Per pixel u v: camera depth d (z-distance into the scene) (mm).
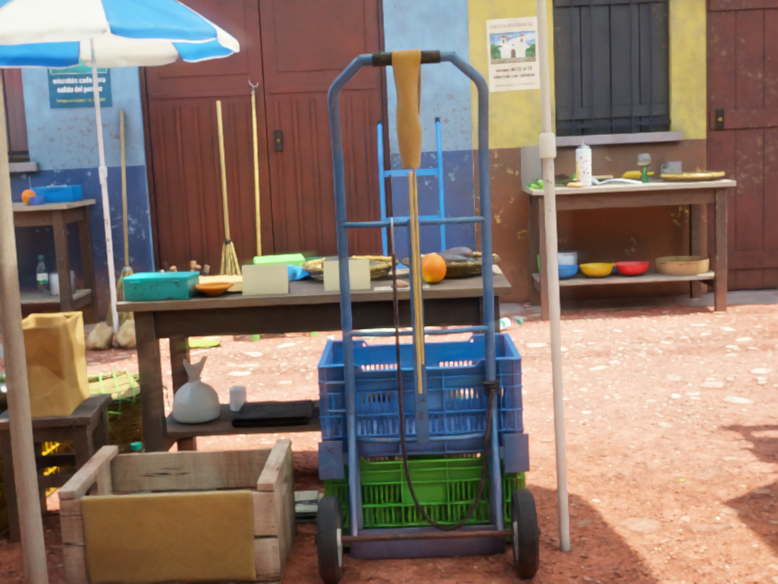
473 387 2499
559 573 2390
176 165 6340
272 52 6233
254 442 3587
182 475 2718
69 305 5834
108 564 2381
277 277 2908
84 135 6254
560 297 6331
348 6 6181
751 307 5782
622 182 5960
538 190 5577
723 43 6169
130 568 2372
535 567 2304
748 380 4126
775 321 5338
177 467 2715
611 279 5746
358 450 2502
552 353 2422
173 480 2720
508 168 6228
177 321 2931
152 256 6370
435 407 2520
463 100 6177
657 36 6170
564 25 6174
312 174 6330
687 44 6104
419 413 2442
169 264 6418
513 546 2438
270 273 2910
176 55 5948
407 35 6132
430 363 2824
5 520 2827
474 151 6219
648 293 6315
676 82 6136
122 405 3213
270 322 2926
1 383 2926
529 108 6175
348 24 6196
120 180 6286
